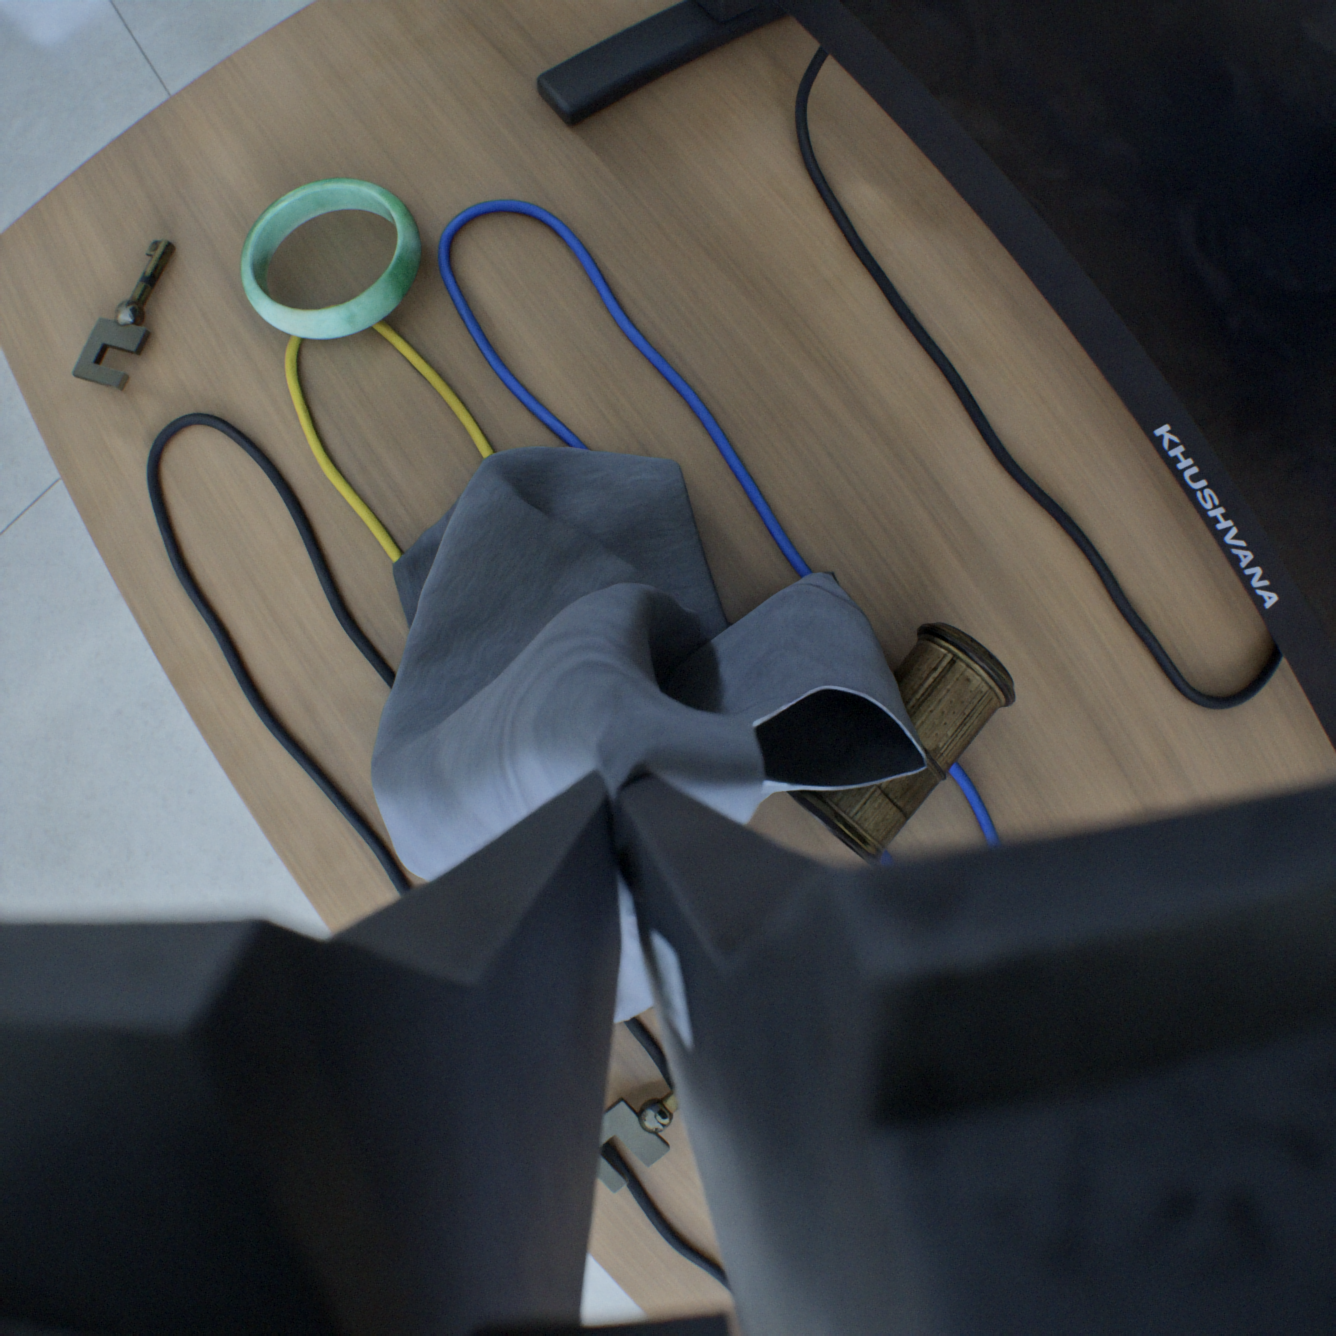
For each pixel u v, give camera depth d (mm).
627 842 80
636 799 84
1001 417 295
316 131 296
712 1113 56
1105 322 226
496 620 271
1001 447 290
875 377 295
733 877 59
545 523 263
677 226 296
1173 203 174
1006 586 292
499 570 268
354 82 297
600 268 295
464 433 290
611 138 298
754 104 300
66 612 826
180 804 819
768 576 290
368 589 287
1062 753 289
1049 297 241
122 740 821
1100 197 194
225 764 282
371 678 285
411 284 283
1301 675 236
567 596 268
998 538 293
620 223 296
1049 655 291
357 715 284
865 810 248
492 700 166
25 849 811
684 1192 278
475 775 163
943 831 287
